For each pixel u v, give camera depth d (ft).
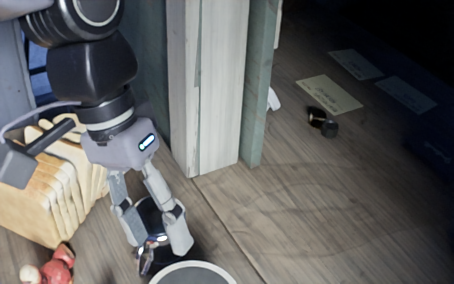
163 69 2.204
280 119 2.581
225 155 2.210
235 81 1.955
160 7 1.975
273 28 1.757
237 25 1.780
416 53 6.665
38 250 1.790
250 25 1.828
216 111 2.005
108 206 2.015
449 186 2.181
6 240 1.813
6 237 1.826
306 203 2.076
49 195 1.628
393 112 2.691
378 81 2.975
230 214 2.006
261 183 2.171
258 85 1.916
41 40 0.942
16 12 0.778
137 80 2.626
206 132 2.052
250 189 2.133
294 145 2.404
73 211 1.824
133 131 1.028
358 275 1.758
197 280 1.360
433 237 1.912
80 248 1.818
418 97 2.838
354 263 1.807
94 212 1.981
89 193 1.923
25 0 0.766
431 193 2.140
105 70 0.944
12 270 1.693
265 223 1.971
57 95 0.999
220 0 1.670
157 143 1.094
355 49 3.331
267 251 1.850
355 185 2.177
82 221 1.918
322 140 2.446
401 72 3.099
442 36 6.077
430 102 2.799
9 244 1.798
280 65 3.070
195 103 1.917
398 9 6.697
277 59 3.135
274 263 1.802
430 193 2.140
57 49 0.962
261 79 1.893
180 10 1.666
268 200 2.080
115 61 0.966
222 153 2.190
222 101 1.988
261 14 1.729
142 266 1.769
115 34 0.960
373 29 7.260
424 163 2.316
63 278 1.564
